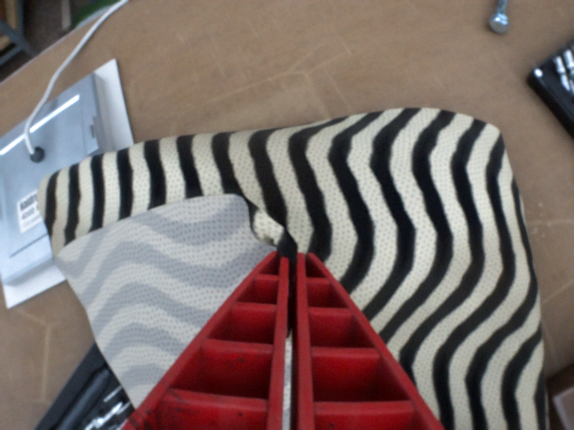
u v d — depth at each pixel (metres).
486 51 0.171
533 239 0.148
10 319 0.182
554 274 0.142
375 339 0.064
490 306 0.133
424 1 0.183
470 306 0.135
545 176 0.152
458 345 0.135
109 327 0.136
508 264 0.131
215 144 0.145
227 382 0.063
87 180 0.148
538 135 0.157
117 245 0.137
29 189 0.183
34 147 0.183
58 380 0.169
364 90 0.176
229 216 0.111
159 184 0.139
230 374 0.062
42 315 0.178
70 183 0.150
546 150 0.155
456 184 0.131
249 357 0.060
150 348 0.128
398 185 0.133
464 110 0.166
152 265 0.130
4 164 0.192
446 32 0.177
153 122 0.191
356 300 0.127
